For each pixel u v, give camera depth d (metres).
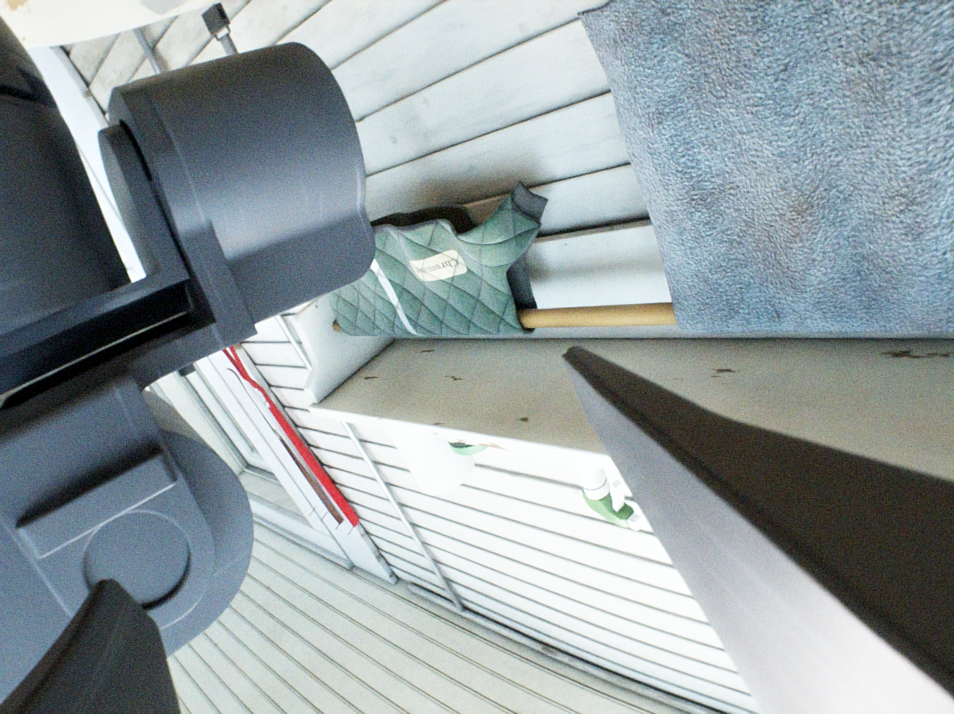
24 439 0.105
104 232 0.134
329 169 0.152
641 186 0.469
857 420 0.443
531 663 1.493
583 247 0.663
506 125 0.668
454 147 0.723
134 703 0.071
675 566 0.075
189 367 0.139
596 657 1.361
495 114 0.665
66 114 1.413
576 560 1.156
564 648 1.445
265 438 1.894
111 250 0.134
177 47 0.969
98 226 0.131
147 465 0.116
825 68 0.337
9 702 0.063
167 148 0.127
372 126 0.791
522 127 0.645
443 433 0.706
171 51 0.987
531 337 0.807
